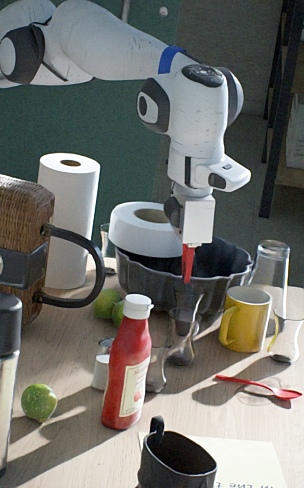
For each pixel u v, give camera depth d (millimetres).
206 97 2245
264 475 2138
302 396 2409
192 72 2260
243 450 2201
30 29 2593
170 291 2596
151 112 2319
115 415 2196
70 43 2518
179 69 2462
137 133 3840
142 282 2613
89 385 2338
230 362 2495
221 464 2151
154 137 3840
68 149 3871
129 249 2653
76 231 2661
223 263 2788
